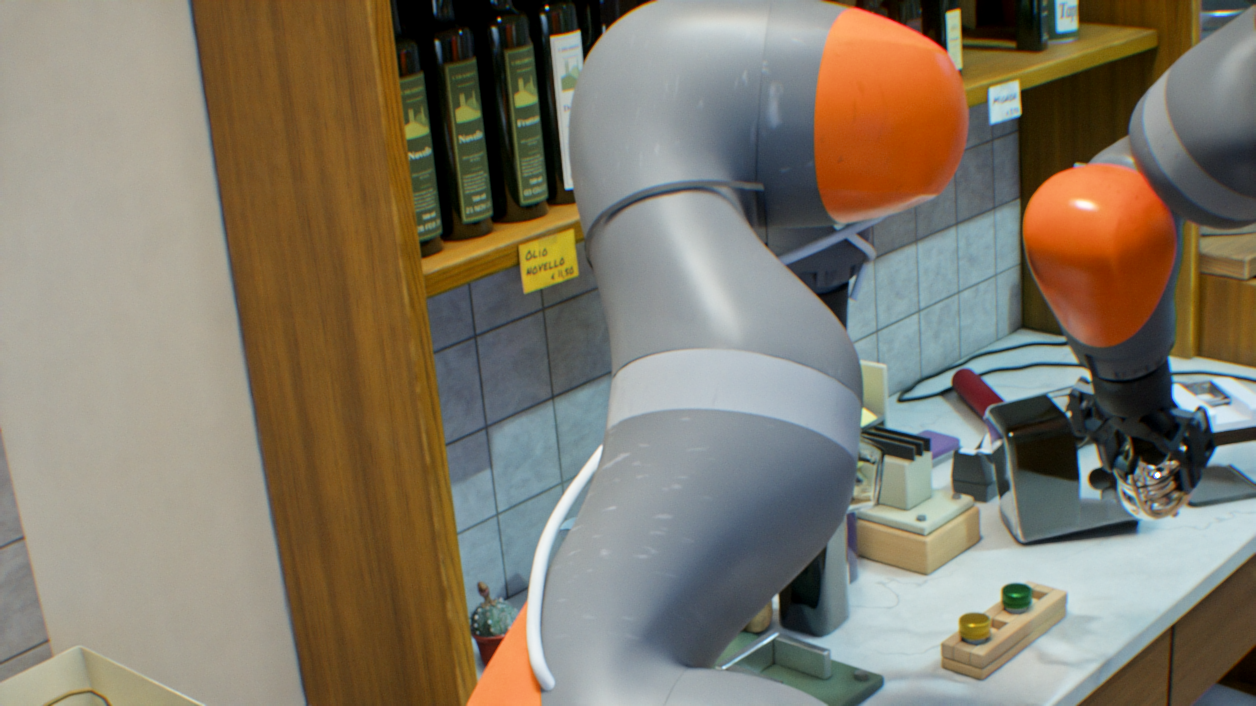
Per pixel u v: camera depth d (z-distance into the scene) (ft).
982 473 7.210
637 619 2.998
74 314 5.224
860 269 4.844
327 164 5.057
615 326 3.253
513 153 5.442
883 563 6.867
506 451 6.665
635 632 2.994
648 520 3.027
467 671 5.602
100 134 5.127
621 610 2.998
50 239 5.096
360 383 5.341
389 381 5.244
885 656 6.222
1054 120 8.573
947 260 8.522
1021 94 8.636
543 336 6.660
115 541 5.535
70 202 5.114
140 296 5.381
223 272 5.587
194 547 5.769
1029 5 7.488
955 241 8.536
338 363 5.377
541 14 5.418
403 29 5.410
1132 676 6.388
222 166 5.397
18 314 5.081
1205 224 4.541
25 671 5.036
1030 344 8.911
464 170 5.314
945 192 8.377
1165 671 6.602
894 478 6.786
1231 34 4.283
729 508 3.027
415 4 5.823
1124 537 6.898
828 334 3.162
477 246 5.333
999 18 8.381
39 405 5.212
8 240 4.993
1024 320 9.157
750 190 3.314
